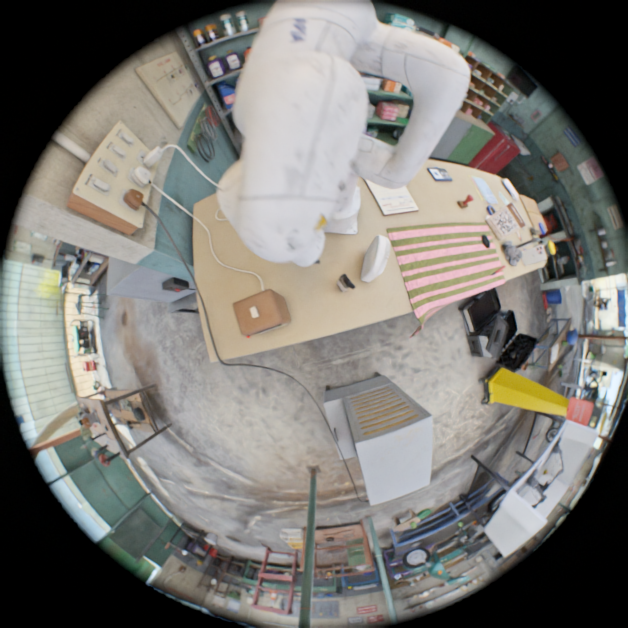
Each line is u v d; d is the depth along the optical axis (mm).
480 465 1047
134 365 1380
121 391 1112
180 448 1340
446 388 1327
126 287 503
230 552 1216
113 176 119
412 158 159
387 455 564
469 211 471
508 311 1073
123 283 463
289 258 142
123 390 1133
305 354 1359
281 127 55
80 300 919
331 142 70
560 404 353
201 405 1356
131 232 231
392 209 463
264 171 74
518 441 1243
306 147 68
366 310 465
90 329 1372
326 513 1288
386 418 683
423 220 471
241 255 476
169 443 1343
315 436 1334
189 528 1256
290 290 470
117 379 1380
